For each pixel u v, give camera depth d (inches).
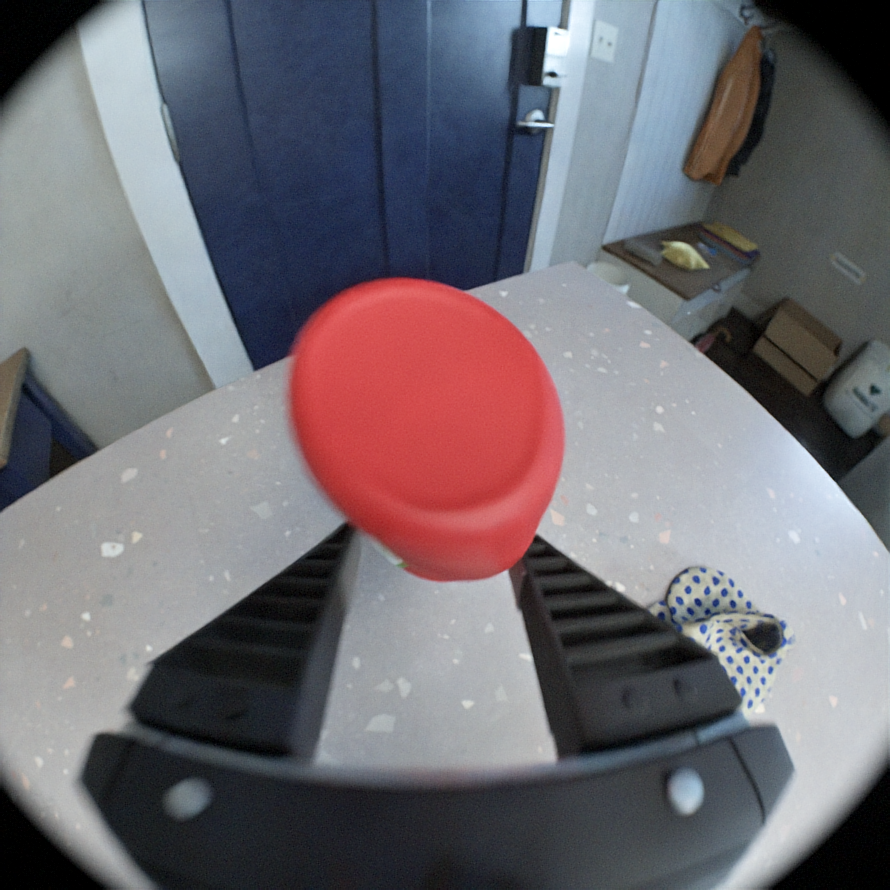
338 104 21.68
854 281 49.17
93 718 7.54
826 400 58.56
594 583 3.65
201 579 10.83
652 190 49.91
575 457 13.94
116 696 8.16
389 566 11.46
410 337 3.00
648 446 14.30
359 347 2.93
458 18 19.79
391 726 8.71
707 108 41.05
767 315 64.57
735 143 43.24
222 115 17.55
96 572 10.50
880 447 28.82
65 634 8.96
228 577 10.96
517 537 2.80
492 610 10.71
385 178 28.33
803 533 11.77
